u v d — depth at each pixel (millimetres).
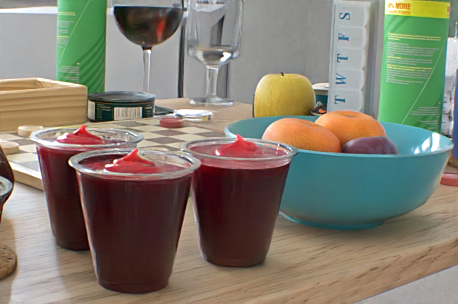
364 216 583
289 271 515
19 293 455
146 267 459
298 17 3252
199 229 522
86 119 1040
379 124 661
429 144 666
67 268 501
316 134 604
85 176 450
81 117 1033
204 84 1491
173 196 453
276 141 606
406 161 564
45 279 480
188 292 472
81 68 1084
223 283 489
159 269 465
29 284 470
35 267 499
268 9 3133
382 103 846
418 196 589
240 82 3096
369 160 556
